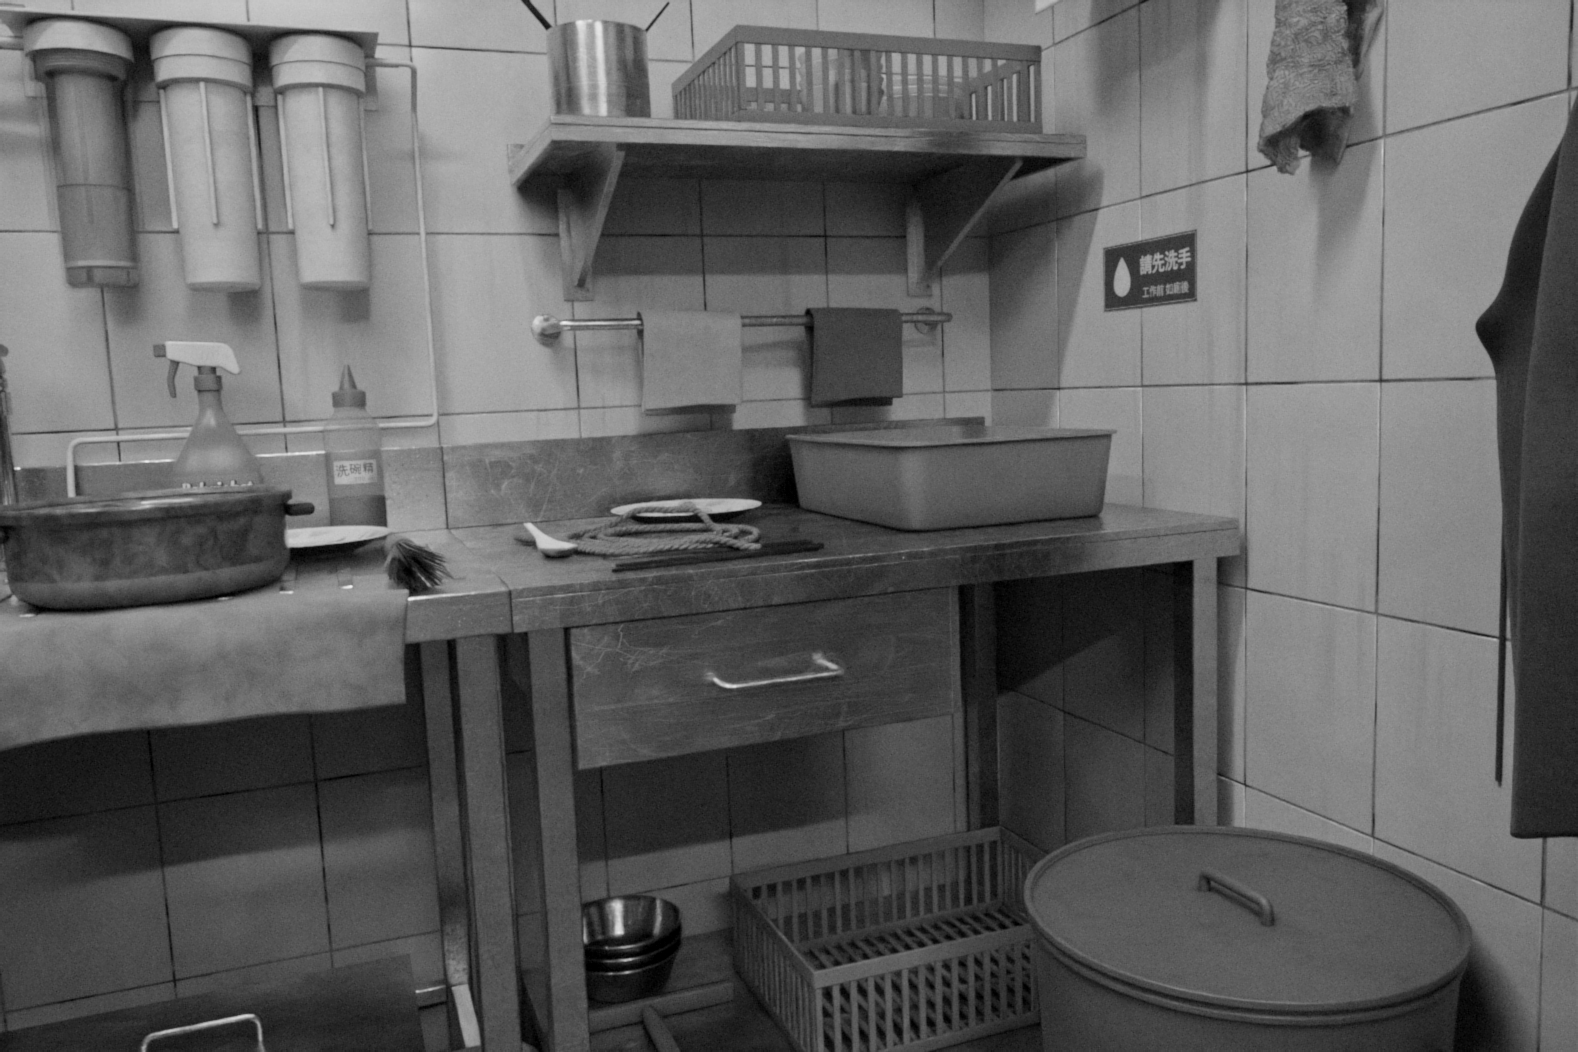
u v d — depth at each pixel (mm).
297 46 1518
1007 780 2110
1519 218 1098
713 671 1277
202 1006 1503
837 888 1862
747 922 1731
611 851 1894
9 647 1028
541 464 1787
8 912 1606
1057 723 1948
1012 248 1960
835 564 1304
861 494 1593
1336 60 1259
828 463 1680
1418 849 1306
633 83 1569
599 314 1809
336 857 1748
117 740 1633
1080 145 1684
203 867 1686
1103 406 1767
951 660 1378
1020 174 1827
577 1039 1273
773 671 1301
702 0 1819
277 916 1727
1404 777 1316
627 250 1815
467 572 1299
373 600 1138
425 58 1689
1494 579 1195
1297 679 1451
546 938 1256
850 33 1565
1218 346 1533
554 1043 1266
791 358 1923
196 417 1629
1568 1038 1160
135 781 1645
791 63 1541
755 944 1712
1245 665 1535
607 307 1812
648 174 1784
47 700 1038
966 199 1816
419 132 1695
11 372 1549
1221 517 1510
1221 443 1542
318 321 1672
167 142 1522
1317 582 1410
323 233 1558
